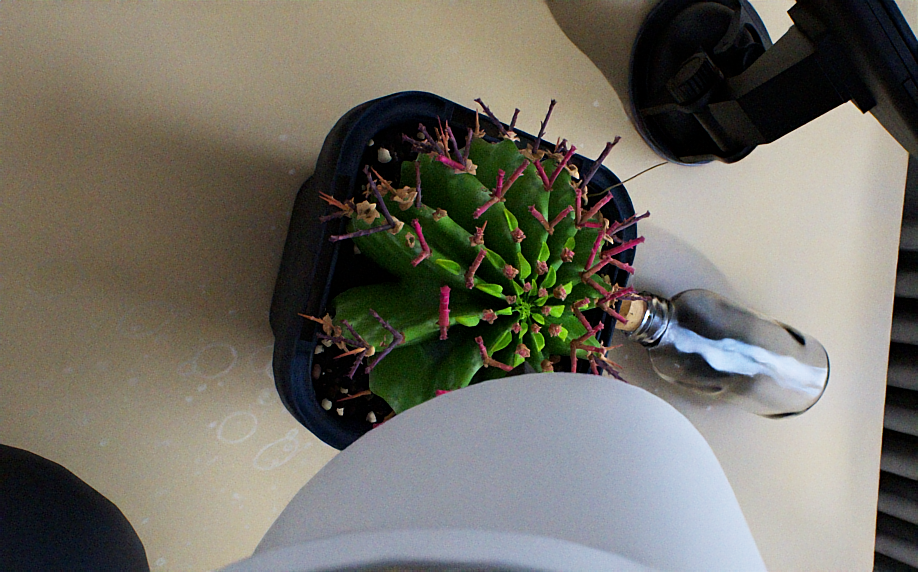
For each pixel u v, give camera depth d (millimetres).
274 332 275
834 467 428
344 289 215
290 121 276
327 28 277
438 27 293
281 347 212
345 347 198
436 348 211
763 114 292
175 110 261
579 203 205
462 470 90
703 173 357
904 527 940
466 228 203
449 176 199
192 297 272
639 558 72
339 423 216
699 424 382
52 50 245
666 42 325
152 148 260
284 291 262
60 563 194
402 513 86
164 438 277
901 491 934
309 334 209
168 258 267
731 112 298
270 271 282
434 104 209
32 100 245
